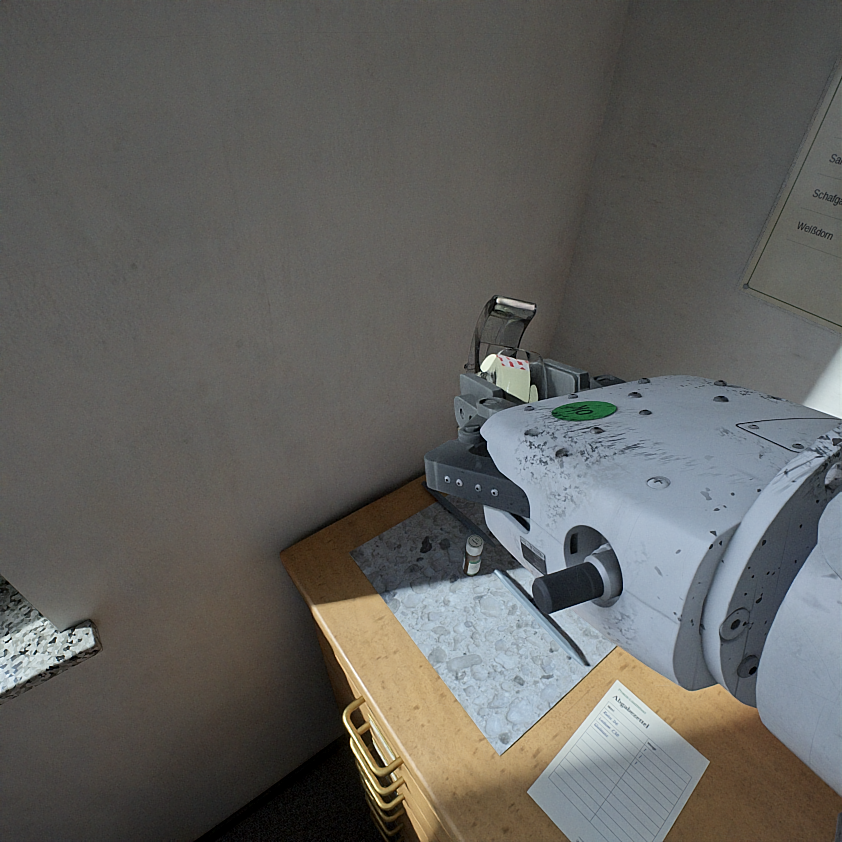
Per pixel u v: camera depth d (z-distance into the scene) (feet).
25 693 1.654
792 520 0.303
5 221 0.942
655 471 0.382
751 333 1.688
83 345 1.167
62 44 0.847
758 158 1.461
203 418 1.494
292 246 1.358
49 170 0.941
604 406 0.522
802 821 1.317
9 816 1.969
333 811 3.679
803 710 0.264
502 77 1.452
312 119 1.197
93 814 2.364
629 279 2.000
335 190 1.341
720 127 1.510
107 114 0.948
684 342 1.910
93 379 1.226
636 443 0.427
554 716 1.541
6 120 0.858
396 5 1.158
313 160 1.258
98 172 0.994
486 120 1.506
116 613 1.714
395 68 1.247
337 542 2.025
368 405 1.917
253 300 1.378
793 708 0.271
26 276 1.016
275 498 1.890
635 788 1.388
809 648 0.258
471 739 1.488
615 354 2.205
